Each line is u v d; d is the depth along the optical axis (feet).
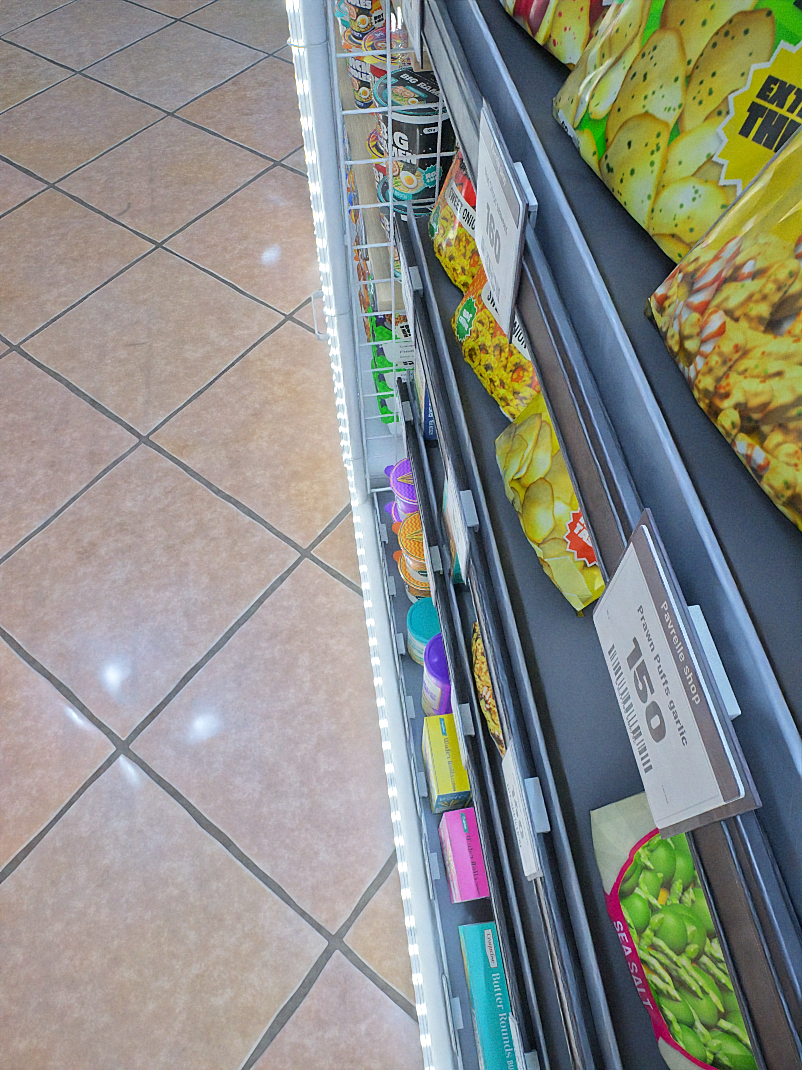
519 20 1.173
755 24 0.718
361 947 3.083
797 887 0.539
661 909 1.124
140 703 3.666
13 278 5.426
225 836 3.332
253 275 5.398
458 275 2.074
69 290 5.342
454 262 2.066
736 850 0.547
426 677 2.910
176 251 5.562
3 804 3.407
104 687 3.712
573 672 1.530
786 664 0.635
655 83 0.826
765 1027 0.531
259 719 3.618
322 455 4.491
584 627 1.585
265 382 4.821
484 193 1.037
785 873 0.554
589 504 0.793
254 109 6.651
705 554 0.623
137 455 4.509
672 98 0.808
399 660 3.459
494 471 1.811
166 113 6.652
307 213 5.793
